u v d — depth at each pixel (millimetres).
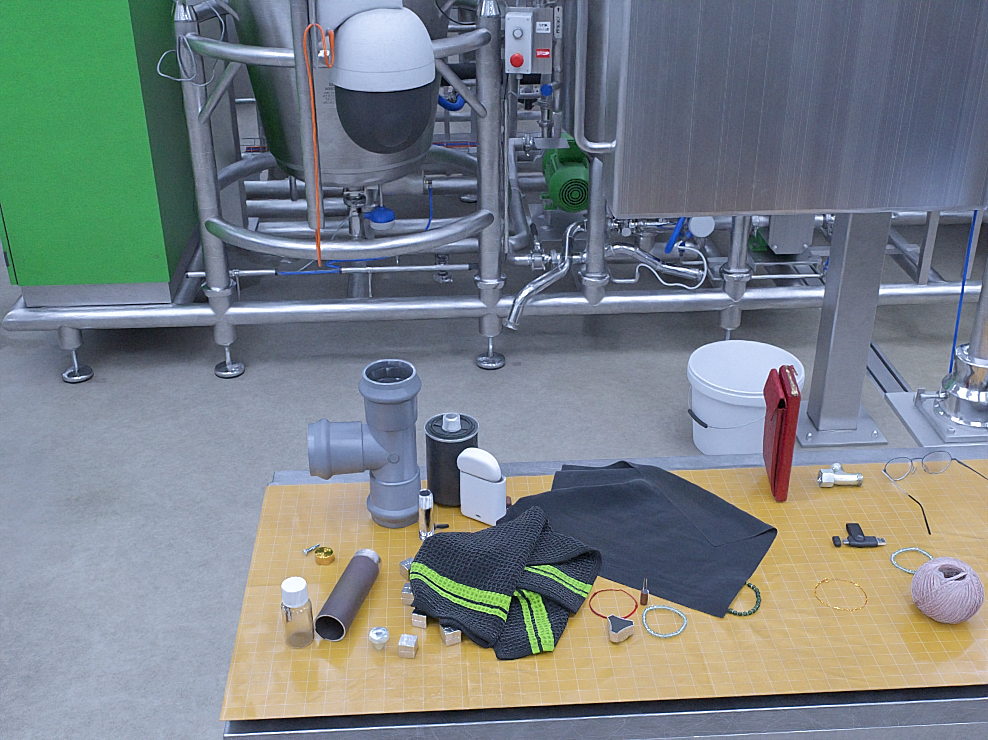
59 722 2489
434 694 1363
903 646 1433
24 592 2873
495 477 1602
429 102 3027
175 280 3835
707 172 1779
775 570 1566
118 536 3076
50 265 3667
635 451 3439
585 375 3855
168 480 3310
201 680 2600
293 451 3445
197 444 3481
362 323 4208
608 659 1414
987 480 1756
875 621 1474
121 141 3495
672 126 1741
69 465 3381
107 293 3737
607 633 1456
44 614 2800
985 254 4760
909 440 3489
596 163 3599
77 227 3614
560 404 3686
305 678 1387
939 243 4867
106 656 2670
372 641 1419
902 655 1419
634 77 1702
